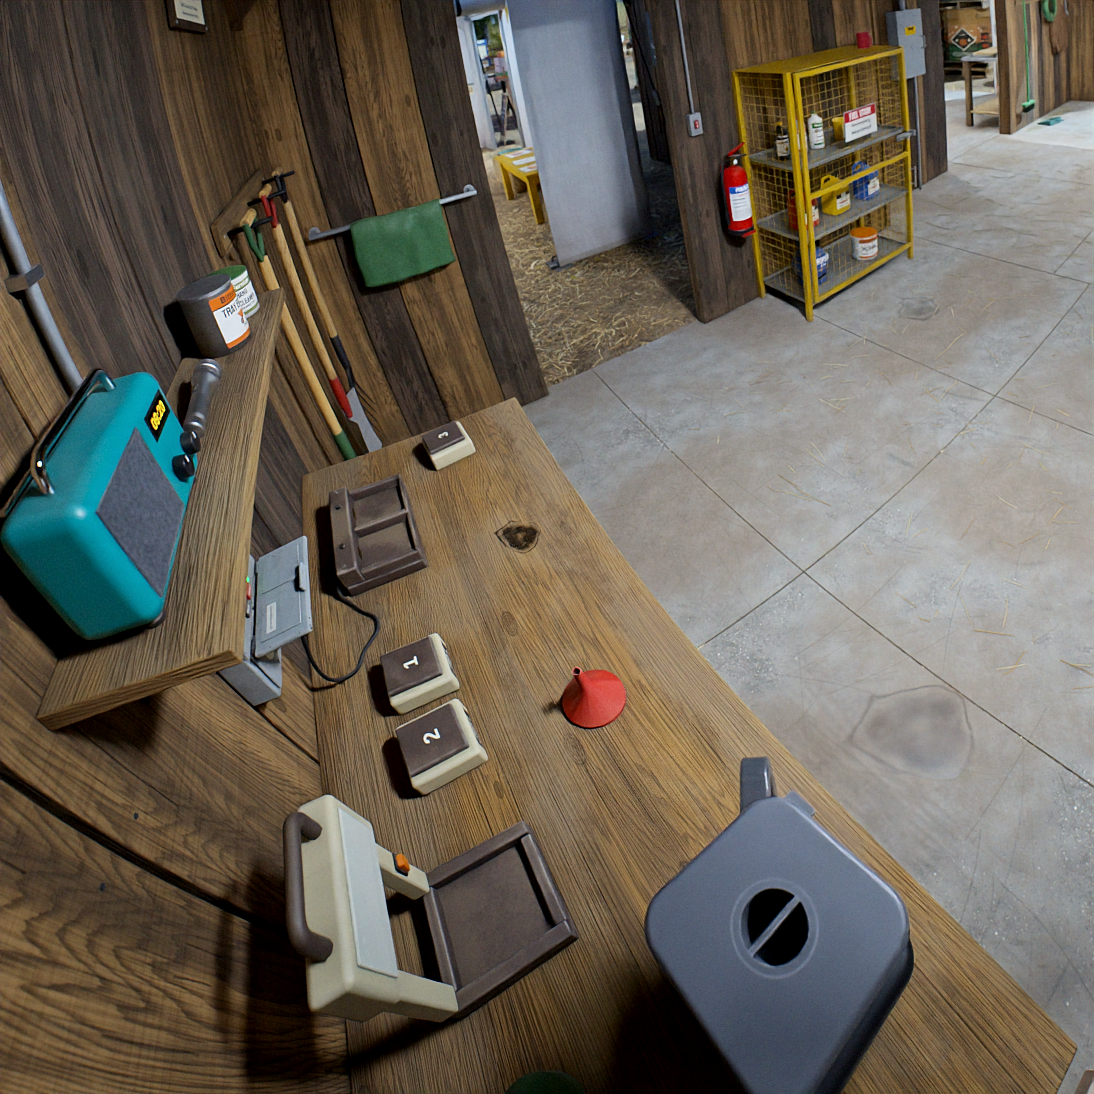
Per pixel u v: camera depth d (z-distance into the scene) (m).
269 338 0.778
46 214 0.435
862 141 3.175
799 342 2.919
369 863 0.249
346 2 2.006
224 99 1.467
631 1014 0.216
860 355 2.716
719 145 3.177
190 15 1.164
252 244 1.128
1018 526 1.526
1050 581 1.284
